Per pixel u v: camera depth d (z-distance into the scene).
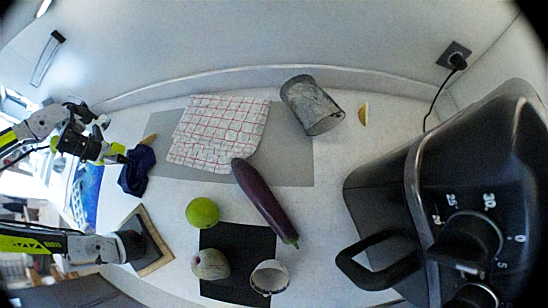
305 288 0.213
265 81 0.365
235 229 0.277
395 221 0.116
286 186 0.297
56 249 0.069
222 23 0.206
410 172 0.095
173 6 0.151
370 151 0.297
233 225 0.280
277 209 0.249
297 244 0.229
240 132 0.333
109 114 0.489
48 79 0.186
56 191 0.402
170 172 0.339
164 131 0.387
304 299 0.202
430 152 0.080
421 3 0.081
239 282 0.232
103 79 0.299
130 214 0.302
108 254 0.163
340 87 0.356
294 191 0.291
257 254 0.254
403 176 0.105
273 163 0.316
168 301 0.846
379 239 0.153
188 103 0.391
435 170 0.070
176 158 0.341
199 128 0.352
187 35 0.225
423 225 0.076
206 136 0.341
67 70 0.201
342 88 0.359
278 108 0.362
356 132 0.317
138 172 0.326
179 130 0.360
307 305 0.194
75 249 0.104
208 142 0.334
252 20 0.202
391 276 0.085
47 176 0.527
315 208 0.274
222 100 0.371
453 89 0.218
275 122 0.349
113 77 0.304
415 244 0.085
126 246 0.208
